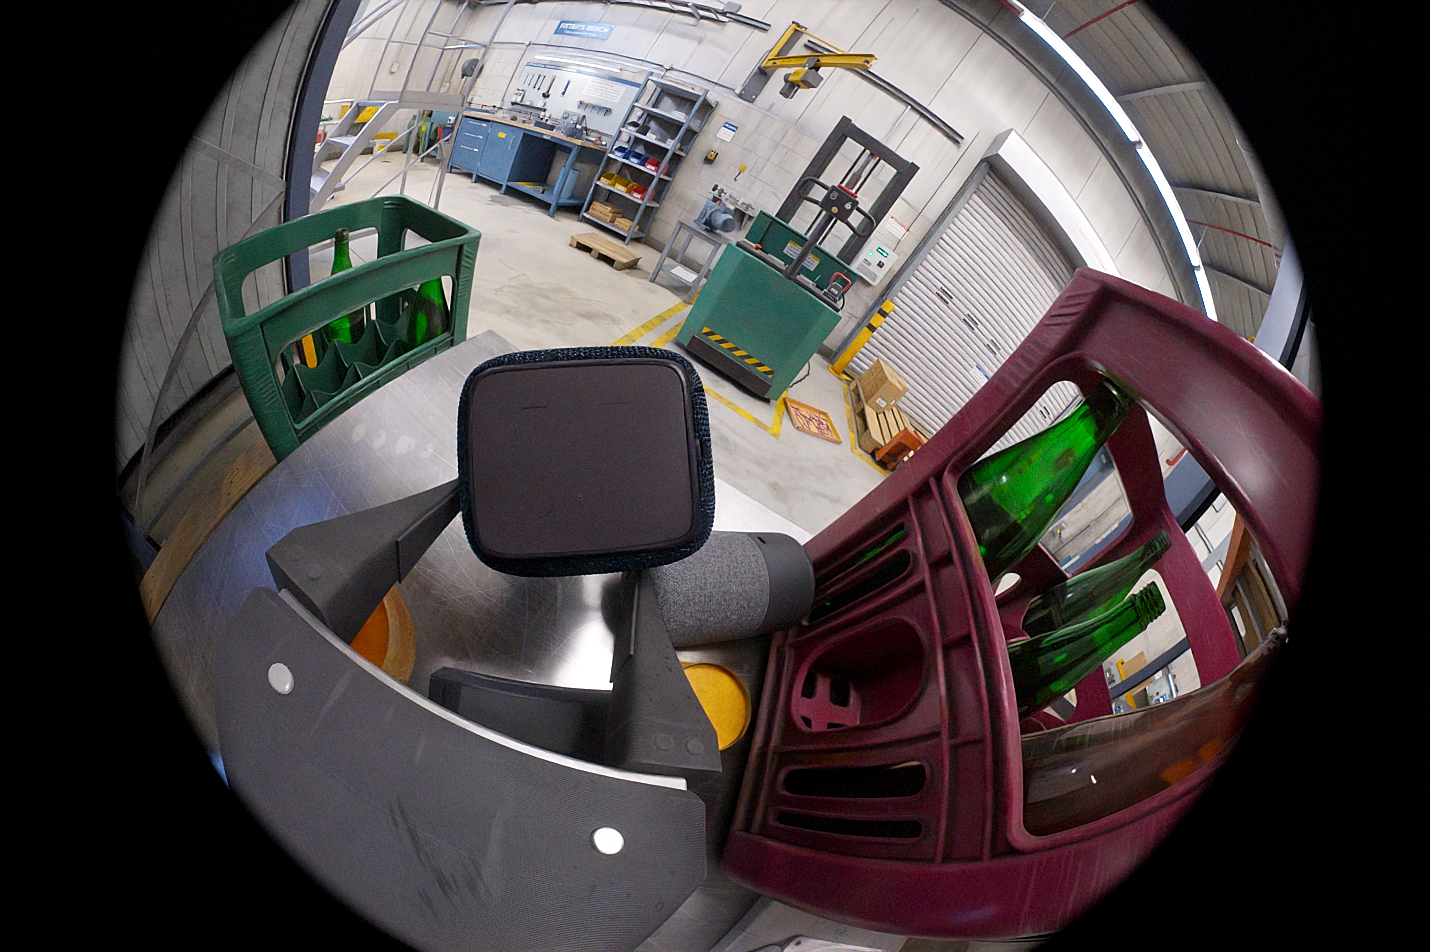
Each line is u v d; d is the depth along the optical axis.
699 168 3.028
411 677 0.110
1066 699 0.212
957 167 2.287
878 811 0.079
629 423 0.100
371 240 1.315
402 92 0.661
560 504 0.091
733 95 2.472
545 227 2.689
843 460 2.317
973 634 0.106
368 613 0.051
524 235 2.363
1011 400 0.154
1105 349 0.100
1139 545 0.184
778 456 1.937
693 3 1.636
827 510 1.817
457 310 0.429
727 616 0.185
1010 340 3.010
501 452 0.088
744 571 0.199
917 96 1.976
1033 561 0.252
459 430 0.088
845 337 3.682
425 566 0.160
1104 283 0.097
